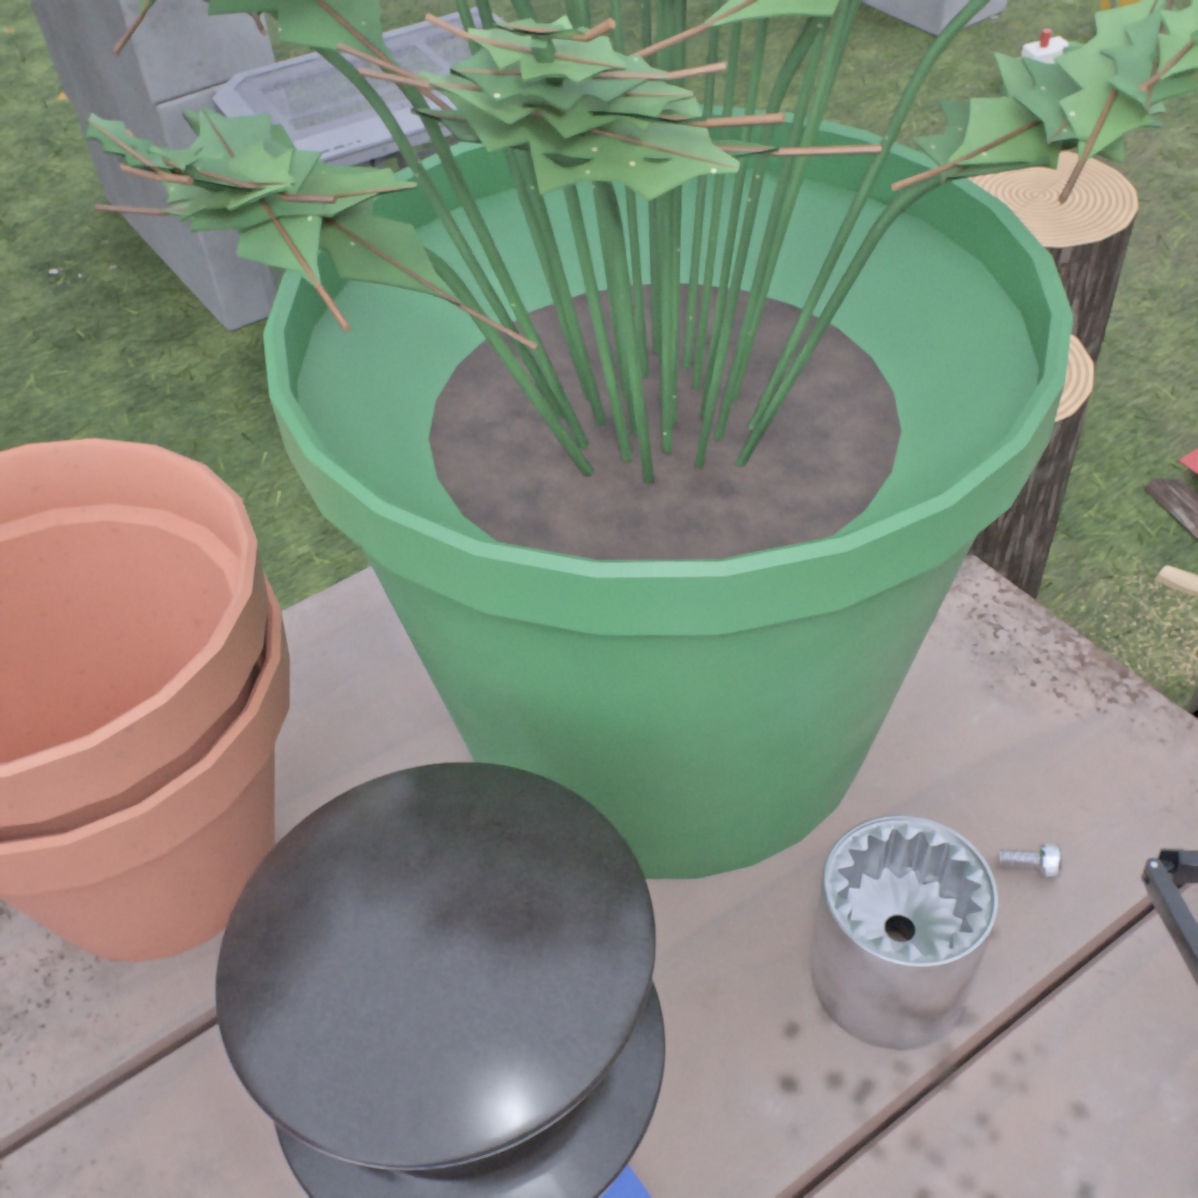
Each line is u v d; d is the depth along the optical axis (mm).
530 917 274
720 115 403
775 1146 358
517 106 195
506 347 300
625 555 331
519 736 358
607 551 332
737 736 338
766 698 324
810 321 395
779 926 403
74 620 402
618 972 270
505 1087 254
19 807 307
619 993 267
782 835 408
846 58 2671
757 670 311
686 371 381
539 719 340
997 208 358
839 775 398
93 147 2311
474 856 284
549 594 279
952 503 281
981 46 2679
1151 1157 352
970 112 224
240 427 1955
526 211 337
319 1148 252
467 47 1800
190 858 362
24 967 406
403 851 286
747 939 400
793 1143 358
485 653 324
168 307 2180
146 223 2246
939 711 456
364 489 291
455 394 379
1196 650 1571
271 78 1762
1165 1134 356
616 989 267
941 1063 371
